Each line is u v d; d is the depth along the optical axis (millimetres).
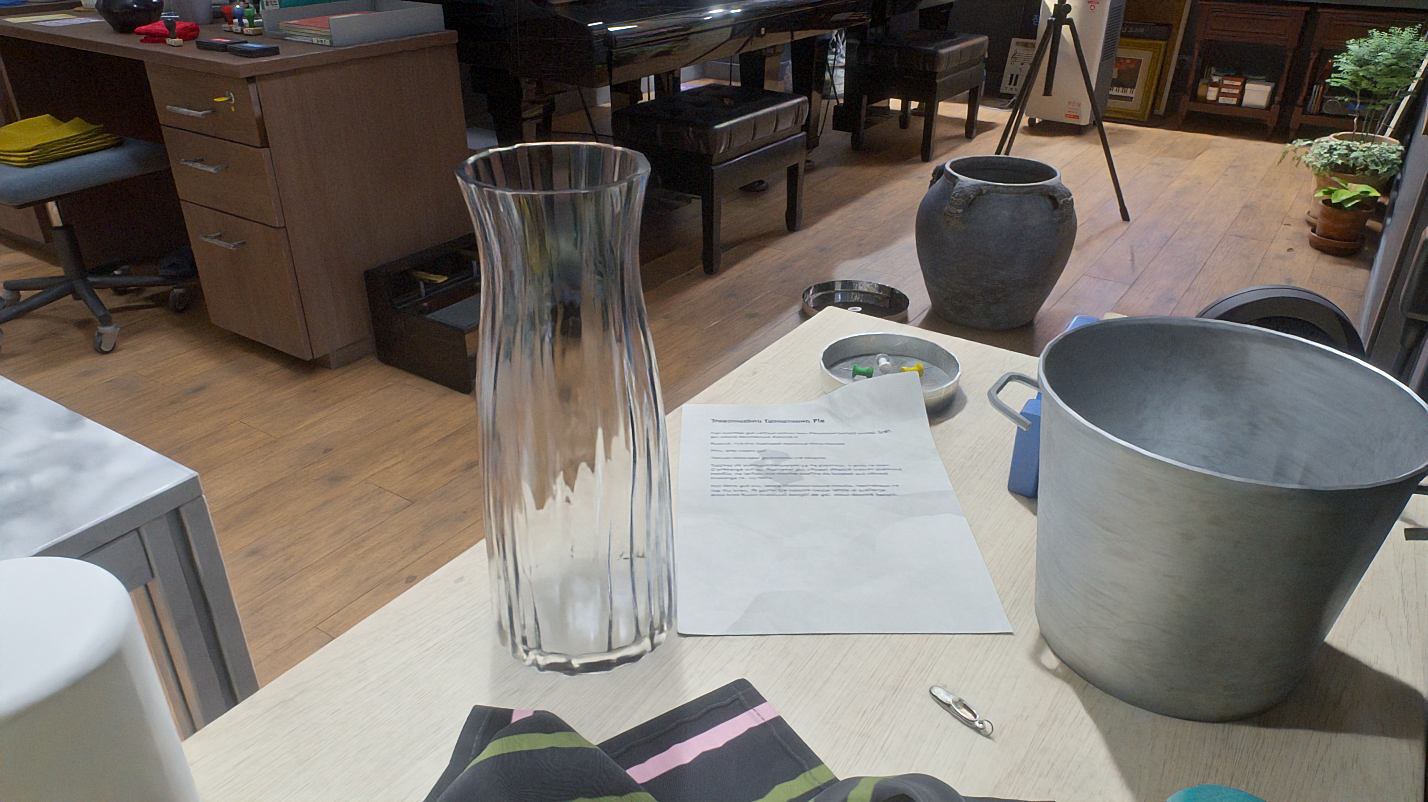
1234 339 432
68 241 2564
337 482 1994
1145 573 359
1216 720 386
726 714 388
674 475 544
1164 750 375
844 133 4669
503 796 328
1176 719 388
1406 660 418
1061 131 4723
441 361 2332
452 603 448
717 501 520
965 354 682
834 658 418
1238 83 4593
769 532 496
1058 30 3337
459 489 1973
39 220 2970
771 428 589
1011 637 430
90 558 538
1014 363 670
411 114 2427
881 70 4180
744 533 495
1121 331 437
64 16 2661
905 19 5717
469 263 2639
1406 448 368
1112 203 3698
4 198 2249
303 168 2222
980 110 5132
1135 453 338
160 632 611
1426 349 832
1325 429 412
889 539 491
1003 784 360
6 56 2673
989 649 423
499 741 346
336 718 387
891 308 2792
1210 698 379
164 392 2333
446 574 467
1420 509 518
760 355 679
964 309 2633
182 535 588
